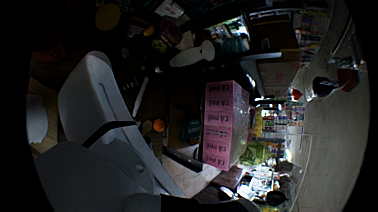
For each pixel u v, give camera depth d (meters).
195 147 2.462
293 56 0.347
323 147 0.949
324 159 0.805
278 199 1.046
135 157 0.063
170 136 0.700
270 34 0.414
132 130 0.101
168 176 0.127
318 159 1.041
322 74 1.103
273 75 0.540
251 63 0.428
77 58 0.234
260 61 0.454
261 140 1.142
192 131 0.763
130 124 0.093
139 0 1.118
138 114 0.518
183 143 0.798
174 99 0.728
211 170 3.117
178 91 0.756
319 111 1.322
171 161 1.885
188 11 1.364
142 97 0.537
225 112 0.469
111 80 0.094
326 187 0.437
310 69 1.731
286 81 0.577
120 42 0.408
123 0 0.332
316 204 0.481
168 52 0.665
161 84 0.635
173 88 0.719
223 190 2.434
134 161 0.063
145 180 0.066
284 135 2.073
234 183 2.824
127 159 0.062
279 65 0.417
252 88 1.017
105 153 0.056
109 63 0.342
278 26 0.381
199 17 0.576
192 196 2.372
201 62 0.558
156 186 0.087
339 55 0.408
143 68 0.516
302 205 0.956
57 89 0.157
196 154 2.436
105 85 0.077
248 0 0.384
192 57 0.401
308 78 1.957
